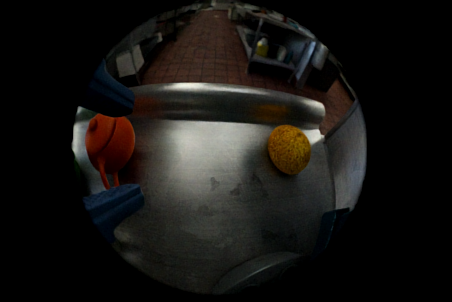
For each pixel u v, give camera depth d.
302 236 0.154
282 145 0.178
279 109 0.213
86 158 0.169
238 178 0.187
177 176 0.181
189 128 0.213
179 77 1.516
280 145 0.178
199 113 0.221
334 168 0.195
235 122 0.224
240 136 0.215
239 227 0.160
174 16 1.345
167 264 0.126
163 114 0.216
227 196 0.176
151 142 0.197
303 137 0.182
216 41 2.069
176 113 0.218
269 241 0.153
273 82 1.638
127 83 1.454
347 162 0.159
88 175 0.158
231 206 0.171
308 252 0.139
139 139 0.197
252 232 0.158
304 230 0.159
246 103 0.207
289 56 1.360
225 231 0.157
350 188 0.140
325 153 0.219
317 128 0.240
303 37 1.097
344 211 0.084
